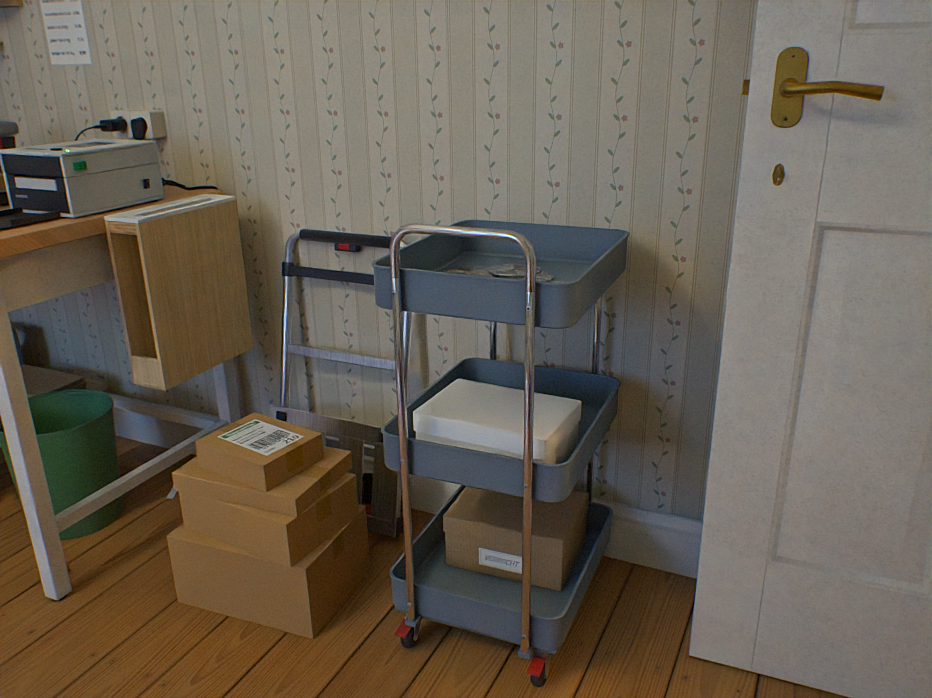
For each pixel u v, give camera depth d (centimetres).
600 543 166.1
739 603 146.0
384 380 199.0
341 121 179.9
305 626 160.8
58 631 164.9
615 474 179.5
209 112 194.9
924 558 131.0
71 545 194.0
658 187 154.4
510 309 123.9
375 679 150.7
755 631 146.6
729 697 145.1
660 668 152.2
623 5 146.3
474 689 147.9
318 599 161.5
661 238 157.4
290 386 213.4
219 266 185.5
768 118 117.3
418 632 158.6
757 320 127.7
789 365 128.0
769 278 124.8
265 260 202.7
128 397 243.2
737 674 150.4
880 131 112.2
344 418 208.9
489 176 168.8
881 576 134.9
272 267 202.5
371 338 196.4
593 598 171.9
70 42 206.6
